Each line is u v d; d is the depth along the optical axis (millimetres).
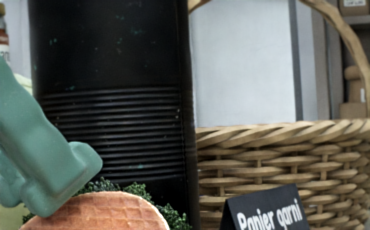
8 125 343
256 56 5448
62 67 498
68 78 496
